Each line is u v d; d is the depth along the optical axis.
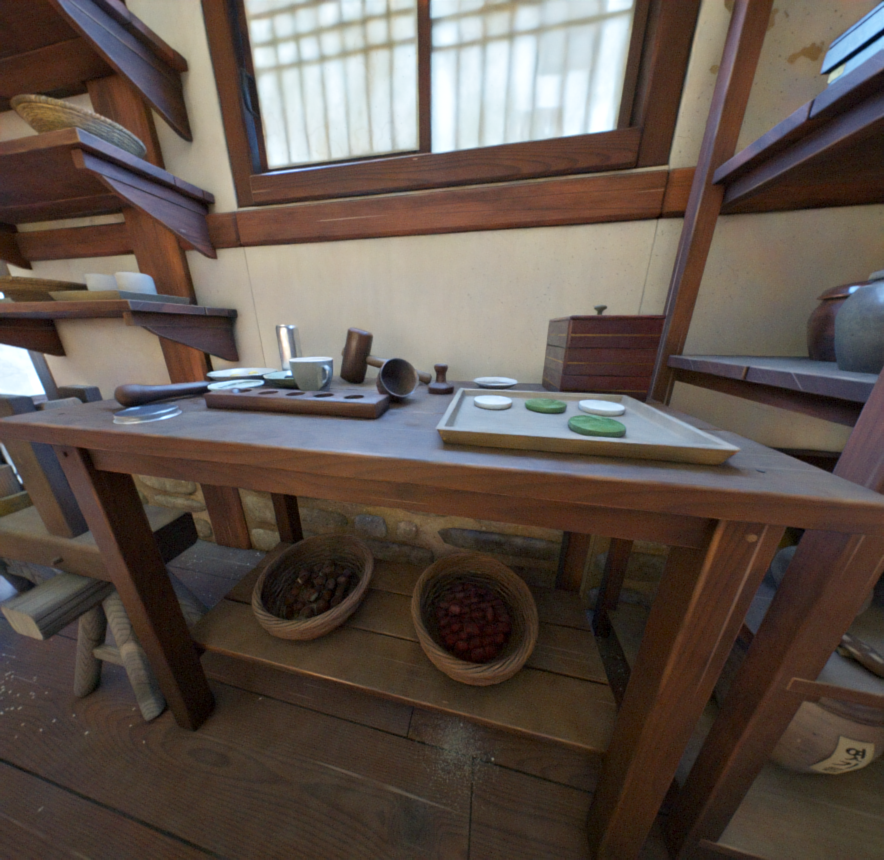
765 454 0.296
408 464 0.286
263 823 0.532
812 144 0.373
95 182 0.697
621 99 0.626
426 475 0.286
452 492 0.332
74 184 0.707
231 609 0.720
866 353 0.330
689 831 0.457
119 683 0.743
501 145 0.627
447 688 0.561
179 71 0.725
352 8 0.648
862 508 0.215
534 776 0.590
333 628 0.660
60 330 1.080
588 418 0.353
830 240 0.576
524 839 0.516
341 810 0.547
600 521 0.305
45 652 0.815
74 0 0.547
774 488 0.231
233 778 0.586
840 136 0.342
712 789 0.419
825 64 0.379
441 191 0.682
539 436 0.289
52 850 0.504
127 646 0.651
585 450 0.289
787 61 0.517
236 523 1.156
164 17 0.701
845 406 0.322
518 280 0.712
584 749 0.484
